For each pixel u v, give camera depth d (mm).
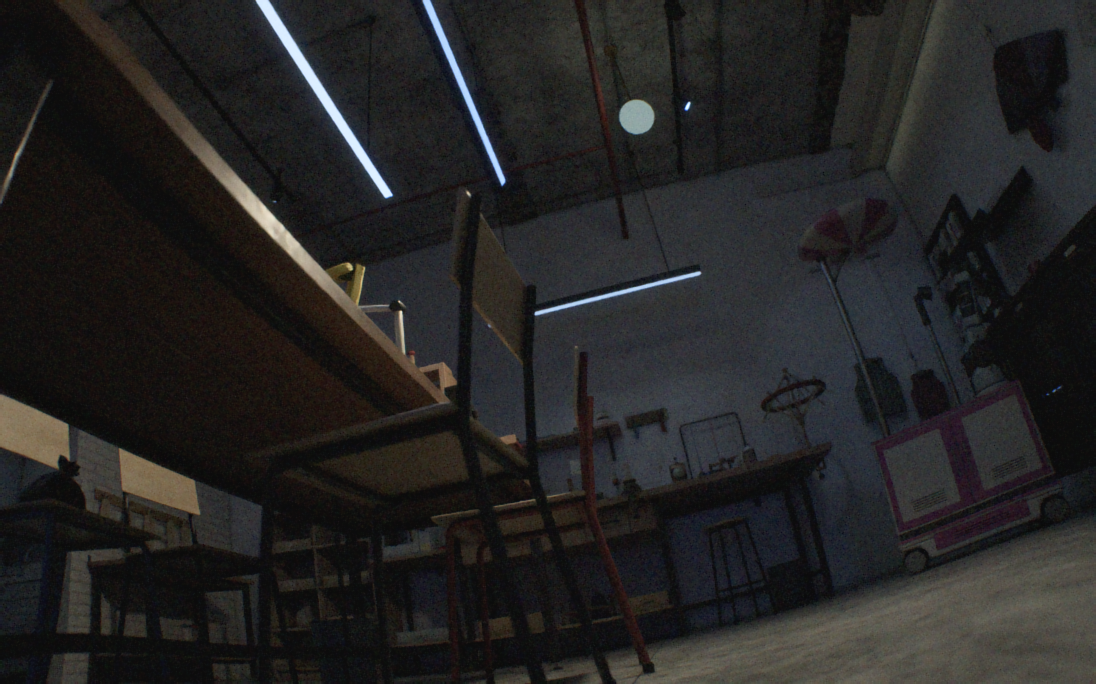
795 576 3439
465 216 1033
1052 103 2488
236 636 4338
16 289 825
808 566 3700
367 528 2614
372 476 1099
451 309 5134
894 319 4300
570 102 4237
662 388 4494
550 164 4783
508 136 4444
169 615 3678
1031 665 344
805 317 4469
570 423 4535
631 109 3473
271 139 4009
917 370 4108
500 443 1043
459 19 3451
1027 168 2883
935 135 3811
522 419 4624
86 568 3074
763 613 3715
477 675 2752
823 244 3027
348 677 1512
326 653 1438
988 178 3307
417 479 1154
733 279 4717
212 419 1403
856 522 3806
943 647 504
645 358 4614
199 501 4460
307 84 3669
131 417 1324
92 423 1275
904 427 3974
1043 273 2189
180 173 721
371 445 905
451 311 5127
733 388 4380
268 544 884
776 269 4674
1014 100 2733
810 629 1322
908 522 2326
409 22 3422
